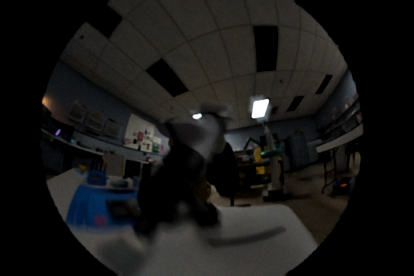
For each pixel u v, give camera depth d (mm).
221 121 196
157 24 703
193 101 2864
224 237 105
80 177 186
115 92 1942
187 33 979
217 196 1967
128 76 1606
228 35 996
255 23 633
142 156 2934
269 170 2495
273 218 119
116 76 1463
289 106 2724
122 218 107
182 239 102
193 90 2411
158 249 63
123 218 109
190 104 3005
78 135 949
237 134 4852
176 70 1758
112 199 181
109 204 140
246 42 1064
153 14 490
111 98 1961
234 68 1707
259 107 3067
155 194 105
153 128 3663
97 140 1507
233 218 175
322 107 1942
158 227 76
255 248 55
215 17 681
